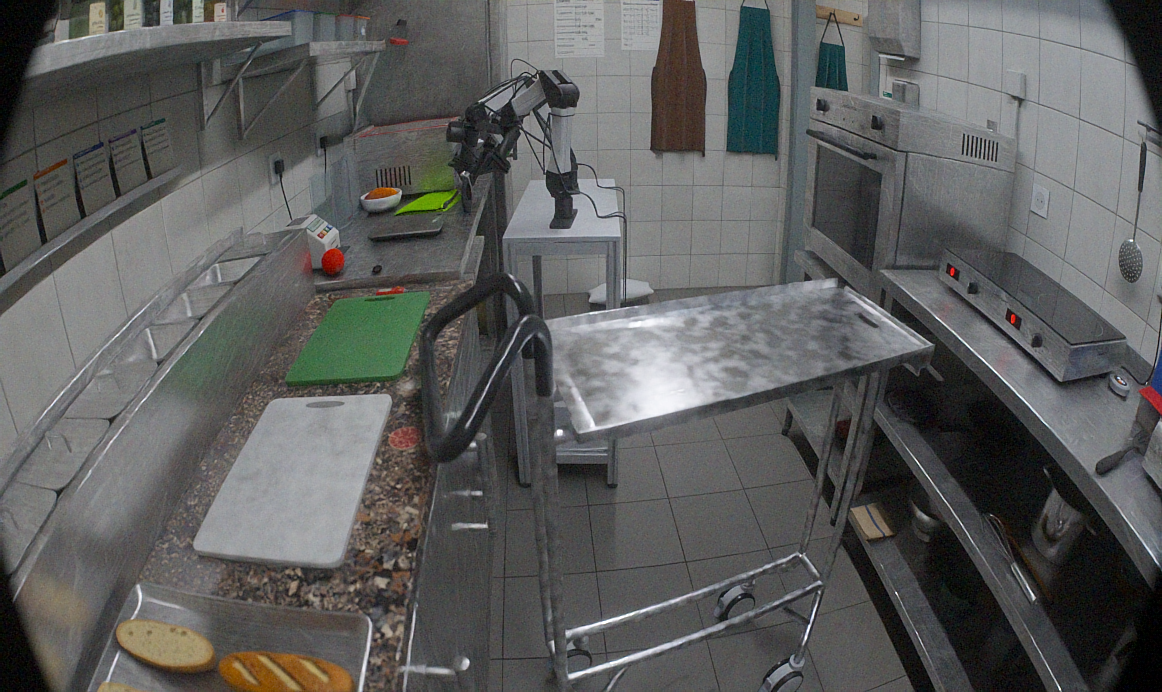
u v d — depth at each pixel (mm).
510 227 1858
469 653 991
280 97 1589
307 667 496
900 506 1685
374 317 1253
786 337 1046
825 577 1324
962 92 1618
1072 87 1025
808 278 2077
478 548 1260
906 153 1351
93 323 733
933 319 1203
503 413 2575
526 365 961
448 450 707
